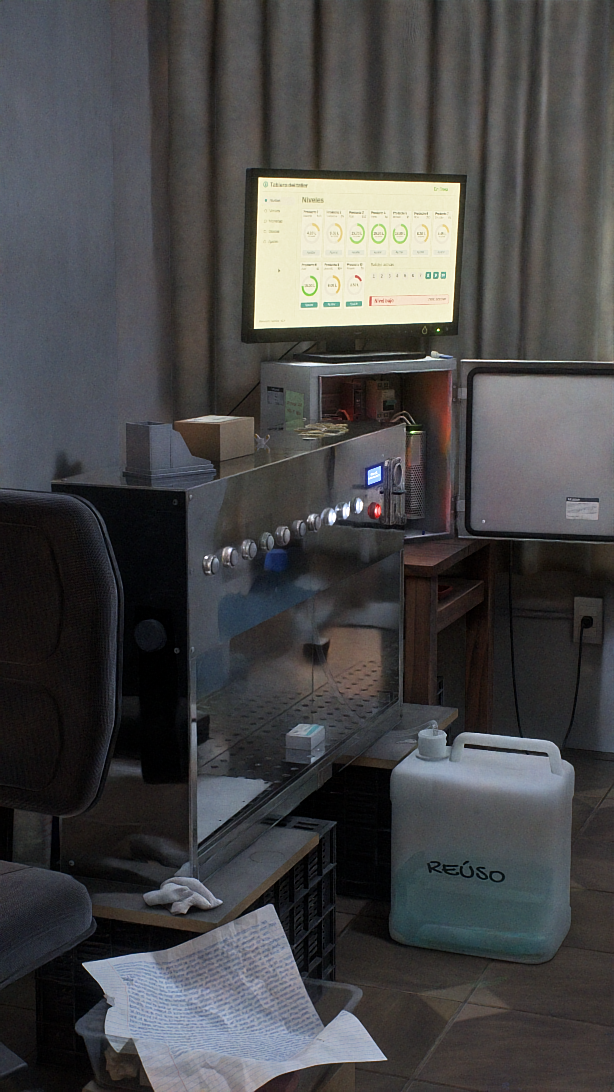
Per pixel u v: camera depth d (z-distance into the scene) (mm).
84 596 2149
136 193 4507
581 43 3975
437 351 4149
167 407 4574
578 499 3750
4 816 2300
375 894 3311
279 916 2674
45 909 2065
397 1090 2571
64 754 2175
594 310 4032
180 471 2561
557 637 4283
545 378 3725
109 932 2565
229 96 4250
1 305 4045
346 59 4150
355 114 4179
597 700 4272
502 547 4195
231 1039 2349
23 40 4067
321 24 4140
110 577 2160
